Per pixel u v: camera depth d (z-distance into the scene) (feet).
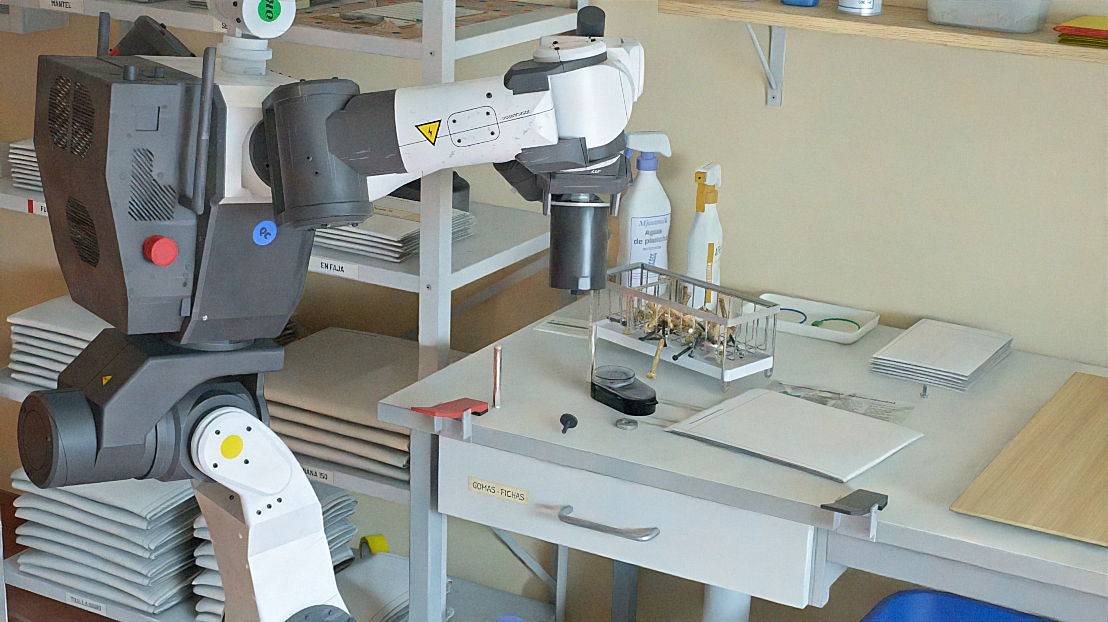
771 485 7.655
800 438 8.085
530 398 8.540
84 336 10.810
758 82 9.879
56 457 6.881
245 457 7.264
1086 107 9.060
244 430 7.228
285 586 7.688
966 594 7.379
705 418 8.287
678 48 10.058
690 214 10.276
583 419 8.306
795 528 7.617
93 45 12.113
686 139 10.172
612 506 8.034
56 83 6.843
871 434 8.158
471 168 10.908
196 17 9.712
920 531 7.273
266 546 7.561
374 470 9.966
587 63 6.422
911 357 8.953
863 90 9.602
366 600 10.531
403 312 11.417
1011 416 8.517
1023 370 9.138
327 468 10.055
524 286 10.934
